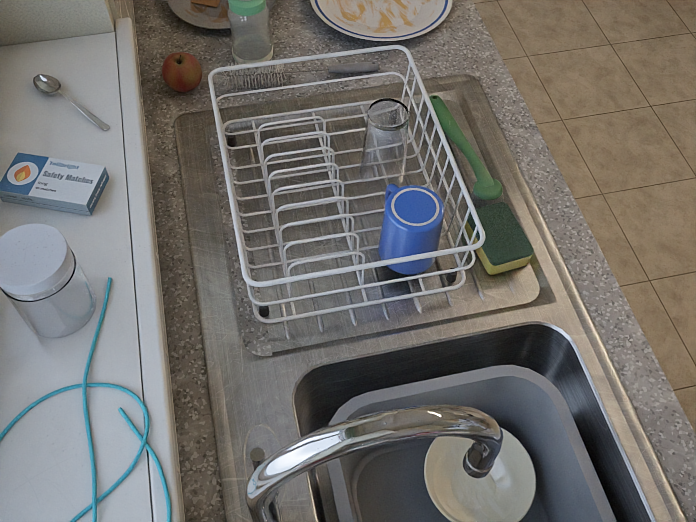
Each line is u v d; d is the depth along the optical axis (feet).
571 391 3.127
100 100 3.068
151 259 2.622
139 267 2.599
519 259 3.216
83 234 2.675
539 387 3.059
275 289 3.197
